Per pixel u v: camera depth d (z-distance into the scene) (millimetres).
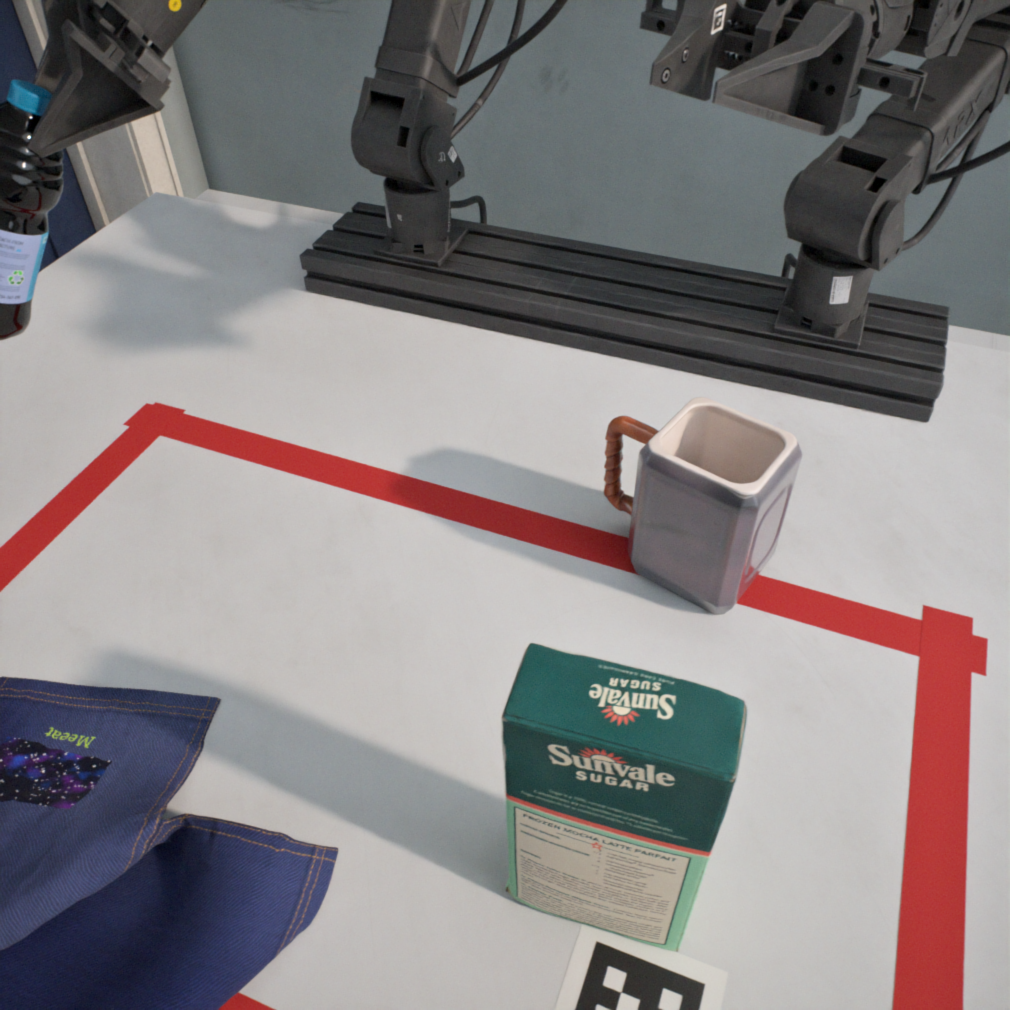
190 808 508
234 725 546
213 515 674
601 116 1408
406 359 811
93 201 1729
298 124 1640
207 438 737
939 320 771
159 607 612
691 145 1383
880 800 505
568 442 727
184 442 734
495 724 543
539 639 588
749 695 555
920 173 704
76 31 504
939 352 738
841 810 501
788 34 491
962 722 539
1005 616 595
